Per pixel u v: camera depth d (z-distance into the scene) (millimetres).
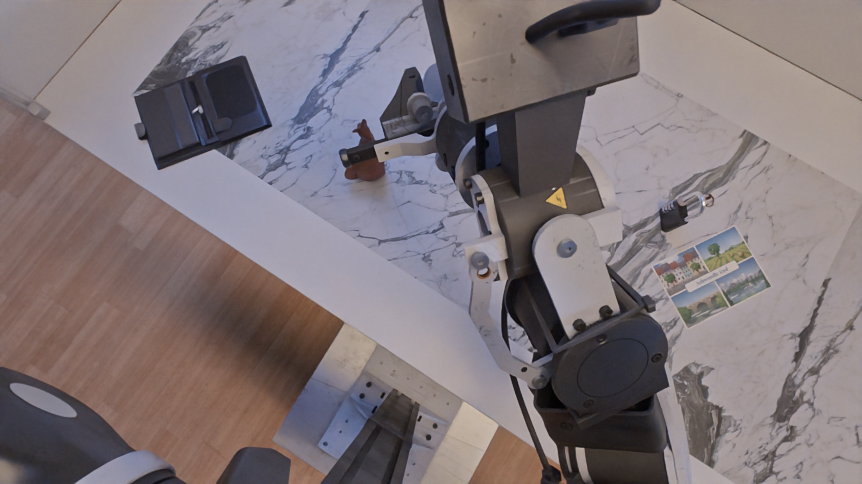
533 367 238
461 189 250
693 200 678
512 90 151
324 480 325
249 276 1382
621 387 235
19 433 170
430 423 840
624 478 306
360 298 652
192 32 730
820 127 701
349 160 293
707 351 637
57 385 1323
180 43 727
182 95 699
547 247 189
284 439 850
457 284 655
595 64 153
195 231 1408
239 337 1348
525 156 176
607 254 663
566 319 210
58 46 698
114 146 695
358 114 704
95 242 1402
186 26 733
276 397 1317
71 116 704
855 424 619
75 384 1323
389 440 512
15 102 670
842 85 706
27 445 168
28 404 191
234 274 1383
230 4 740
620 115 704
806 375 631
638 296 210
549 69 151
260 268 1387
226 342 1346
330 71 718
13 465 161
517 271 205
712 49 726
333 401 862
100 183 1437
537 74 150
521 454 1288
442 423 823
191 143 684
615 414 254
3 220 1415
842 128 701
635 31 151
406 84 332
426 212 675
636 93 711
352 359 877
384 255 663
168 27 733
